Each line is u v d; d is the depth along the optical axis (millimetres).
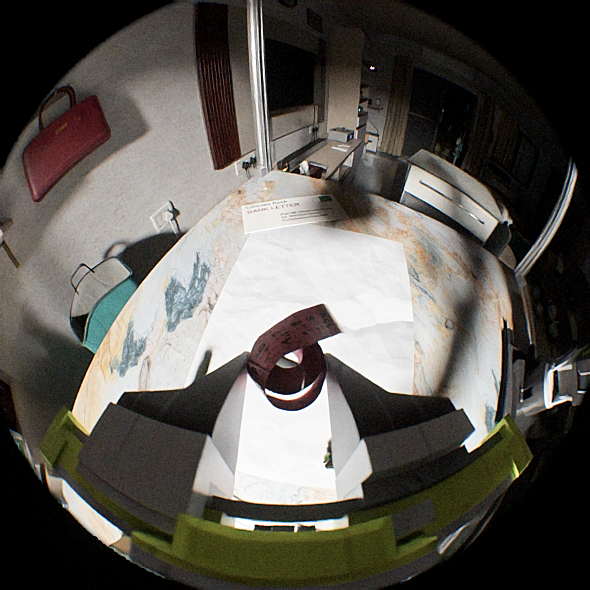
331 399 79
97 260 490
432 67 934
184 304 298
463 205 519
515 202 1767
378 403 55
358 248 355
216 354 255
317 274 324
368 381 70
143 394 50
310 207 421
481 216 479
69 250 357
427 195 616
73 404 391
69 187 266
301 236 372
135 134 396
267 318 284
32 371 192
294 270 329
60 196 246
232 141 828
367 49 816
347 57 928
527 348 208
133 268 672
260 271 329
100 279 447
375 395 60
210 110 592
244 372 88
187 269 337
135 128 379
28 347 192
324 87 1266
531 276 1323
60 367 352
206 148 742
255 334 271
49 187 160
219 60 399
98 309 370
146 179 557
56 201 238
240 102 701
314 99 1146
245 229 383
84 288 392
